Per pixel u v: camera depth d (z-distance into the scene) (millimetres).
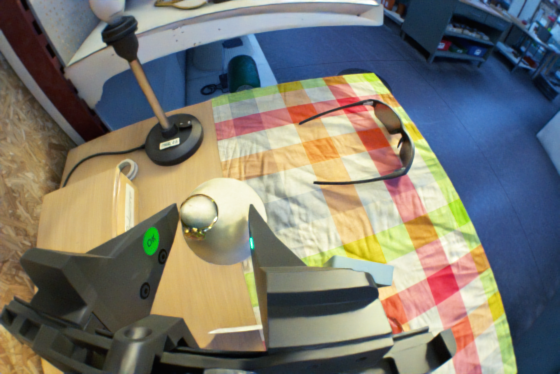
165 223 107
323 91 380
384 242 259
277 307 51
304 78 1623
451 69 1872
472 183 1218
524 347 622
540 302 798
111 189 225
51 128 288
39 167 252
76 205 214
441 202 283
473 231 261
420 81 1693
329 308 50
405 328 210
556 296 751
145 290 87
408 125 348
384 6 2157
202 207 98
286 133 333
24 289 167
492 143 1398
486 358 175
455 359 184
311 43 1898
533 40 1482
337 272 53
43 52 186
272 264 75
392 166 309
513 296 858
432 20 1545
